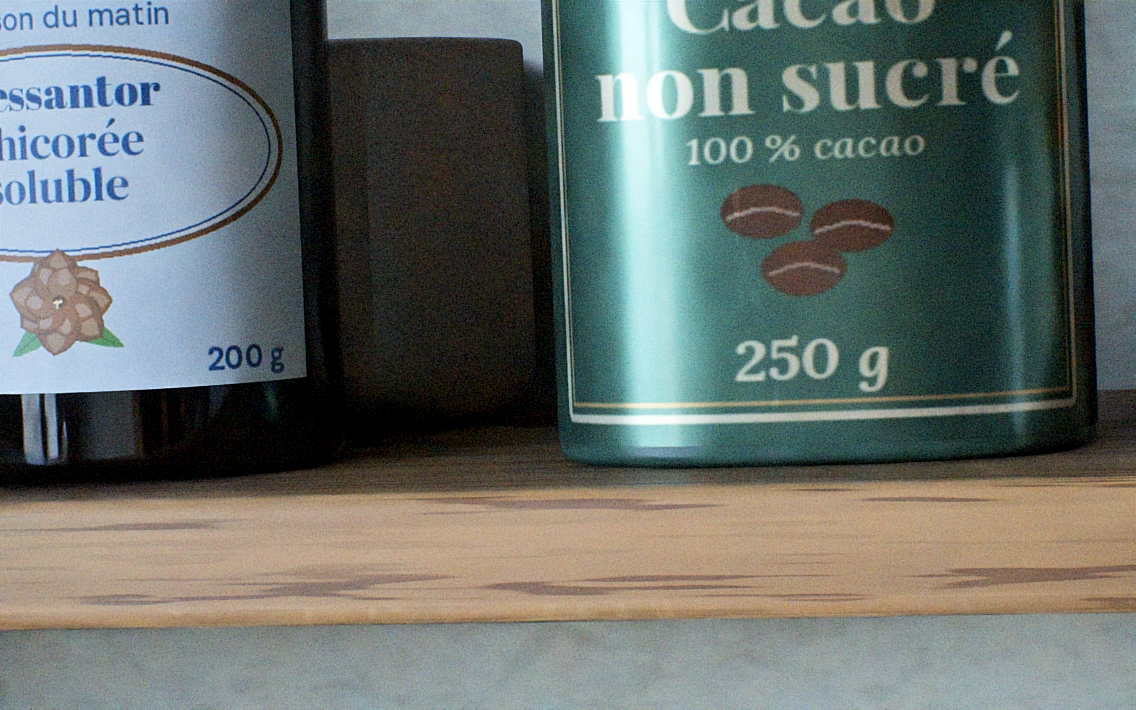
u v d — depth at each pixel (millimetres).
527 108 726
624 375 547
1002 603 502
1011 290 538
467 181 651
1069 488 499
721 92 537
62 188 555
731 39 537
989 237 536
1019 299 539
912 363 536
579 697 731
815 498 507
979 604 503
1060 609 501
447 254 648
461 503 518
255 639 745
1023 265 539
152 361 557
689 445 543
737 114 537
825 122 535
